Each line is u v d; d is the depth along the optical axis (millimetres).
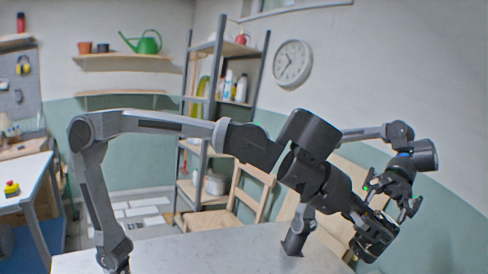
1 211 793
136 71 1761
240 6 980
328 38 654
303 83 902
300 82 910
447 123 416
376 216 315
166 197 2791
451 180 478
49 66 1341
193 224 1540
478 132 330
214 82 1066
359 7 444
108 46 1386
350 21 518
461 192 456
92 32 1284
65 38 1214
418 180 597
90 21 1192
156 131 293
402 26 363
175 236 808
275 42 920
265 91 1154
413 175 339
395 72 495
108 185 2541
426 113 470
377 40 478
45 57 1258
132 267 664
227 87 1240
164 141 2463
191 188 1872
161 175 2767
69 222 2161
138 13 1302
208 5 1241
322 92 832
